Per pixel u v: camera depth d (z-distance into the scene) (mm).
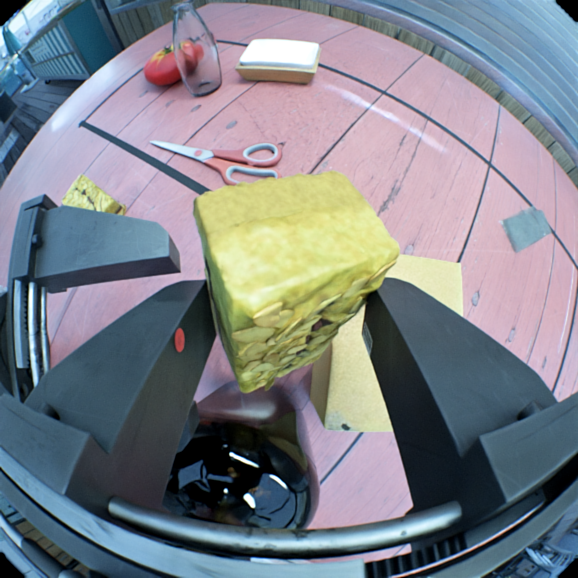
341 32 384
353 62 356
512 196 312
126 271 101
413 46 416
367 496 239
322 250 66
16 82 1756
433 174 311
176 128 321
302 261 63
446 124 332
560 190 326
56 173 315
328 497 239
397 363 65
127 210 297
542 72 222
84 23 659
